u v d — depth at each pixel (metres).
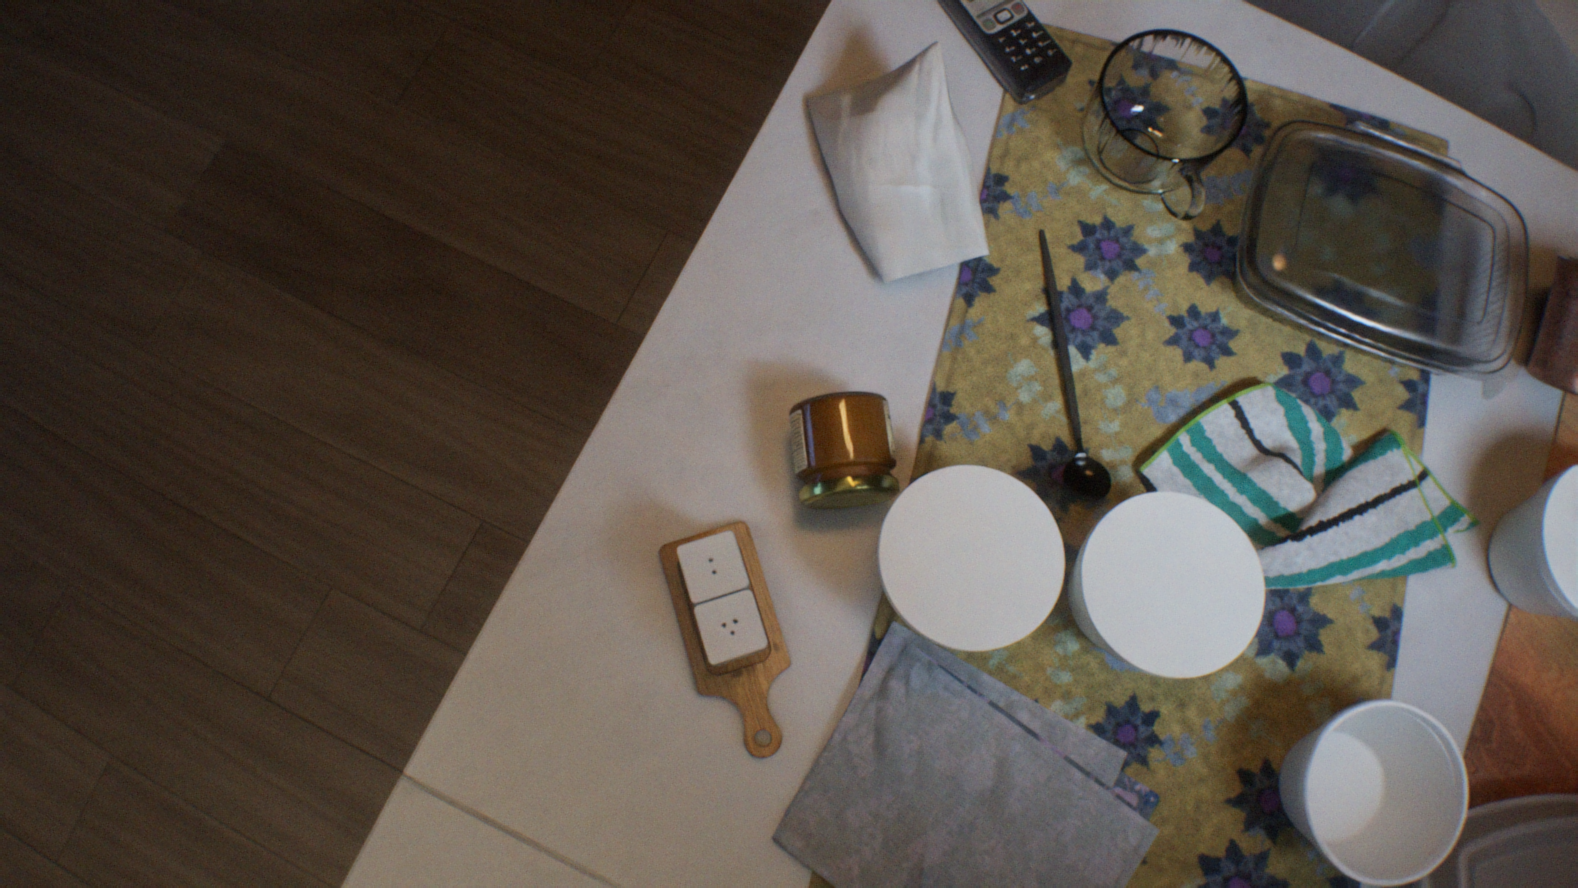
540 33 1.882
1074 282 0.824
